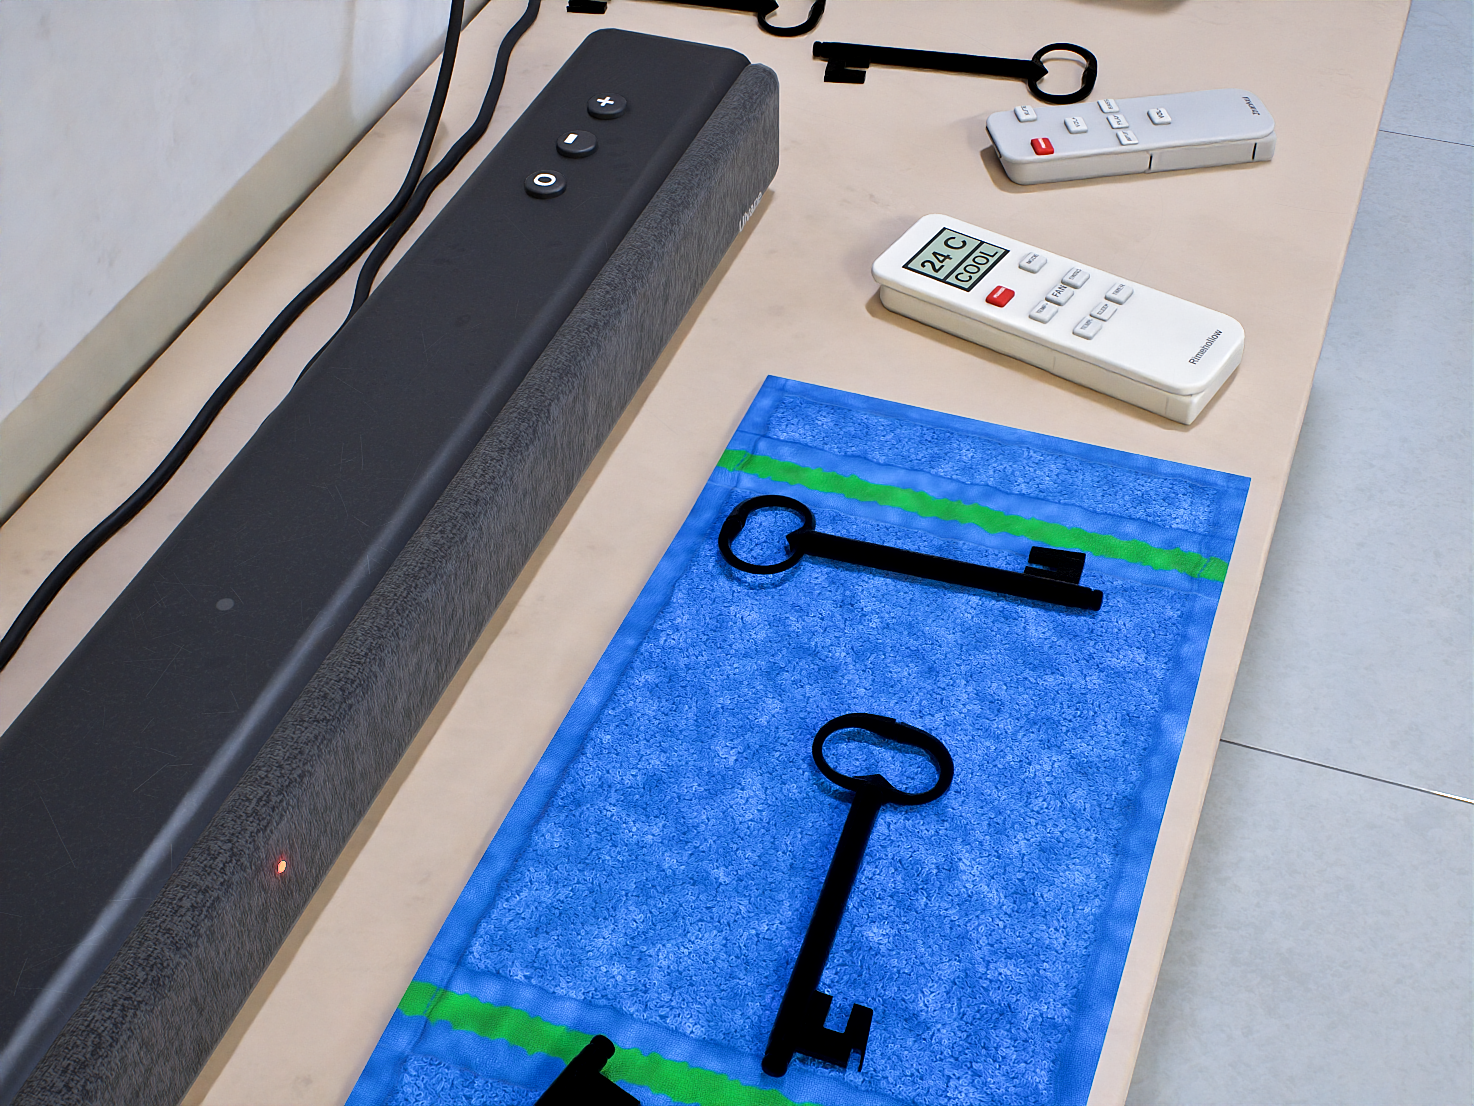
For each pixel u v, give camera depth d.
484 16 1.005
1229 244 0.857
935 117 0.932
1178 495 0.735
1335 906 1.247
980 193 0.887
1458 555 1.473
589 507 0.740
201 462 0.761
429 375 0.693
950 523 0.726
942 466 0.748
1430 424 1.581
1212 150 0.892
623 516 0.737
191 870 0.543
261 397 0.789
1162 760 0.644
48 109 0.729
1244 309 0.823
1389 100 1.929
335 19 0.905
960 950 0.592
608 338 0.726
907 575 0.707
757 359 0.803
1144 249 0.855
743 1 1.000
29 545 0.729
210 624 0.607
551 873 0.614
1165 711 0.659
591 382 0.718
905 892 0.607
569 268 0.737
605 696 0.667
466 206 0.767
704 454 0.761
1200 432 0.768
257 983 0.578
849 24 0.996
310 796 0.580
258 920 0.566
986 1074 0.562
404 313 0.718
